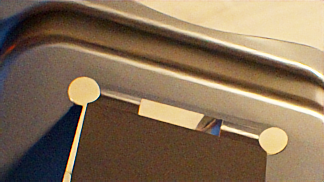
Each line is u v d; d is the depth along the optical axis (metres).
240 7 0.362
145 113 0.442
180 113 0.430
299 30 0.357
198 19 0.378
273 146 0.416
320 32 0.353
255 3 0.357
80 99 0.458
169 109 0.431
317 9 0.345
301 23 0.354
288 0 0.348
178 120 0.434
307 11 0.348
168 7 0.381
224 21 0.372
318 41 0.357
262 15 0.360
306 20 0.352
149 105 0.436
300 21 0.353
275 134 0.410
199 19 0.378
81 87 0.450
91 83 0.444
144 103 0.436
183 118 0.431
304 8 0.348
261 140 0.417
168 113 0.434
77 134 0.483
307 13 0.349
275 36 0.365
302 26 0.355
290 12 0.352
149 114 0.441
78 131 0.480
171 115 0.434
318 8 0.344
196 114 0.425
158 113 0.437
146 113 0.442
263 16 0.360
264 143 0.418
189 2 0.373
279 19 0.358
